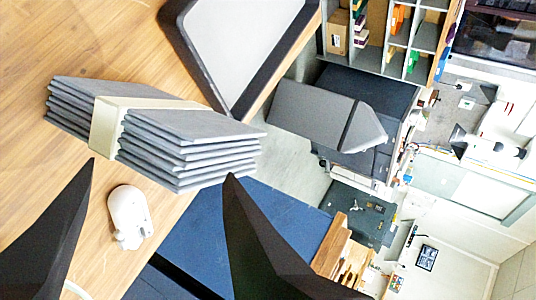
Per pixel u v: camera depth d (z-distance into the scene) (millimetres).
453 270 4832
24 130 300
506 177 3325
